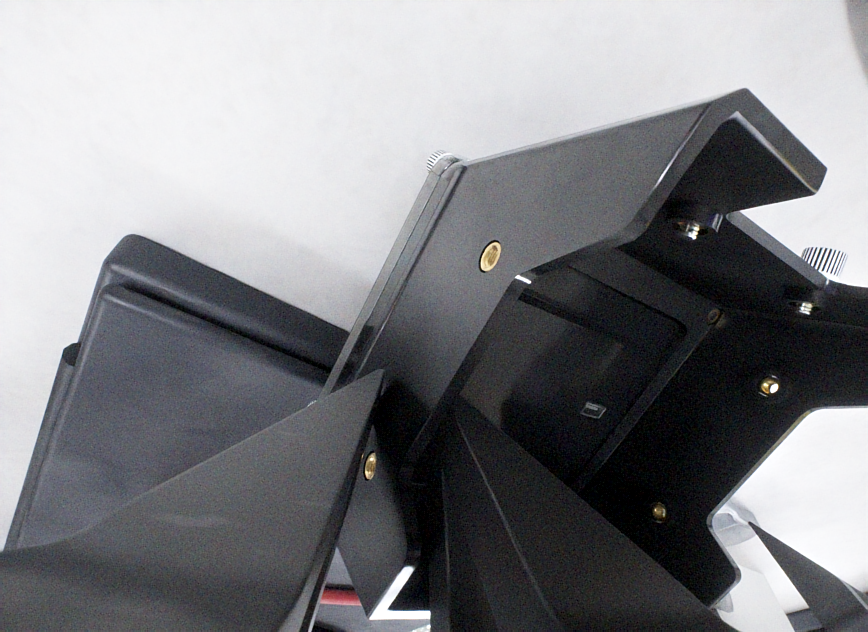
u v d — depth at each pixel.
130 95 0.110
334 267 0.148
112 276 0.125
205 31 0.102
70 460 0.166
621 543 0.054
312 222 0.136
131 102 0.111
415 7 0.101
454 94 0.114
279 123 0.116
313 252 0.143
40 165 0.121
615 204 0.054
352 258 0.146
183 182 0.126
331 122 0.117
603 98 0.116
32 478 0.178
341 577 0.258
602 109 0.118
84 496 0.184
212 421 0.153
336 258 0.145
